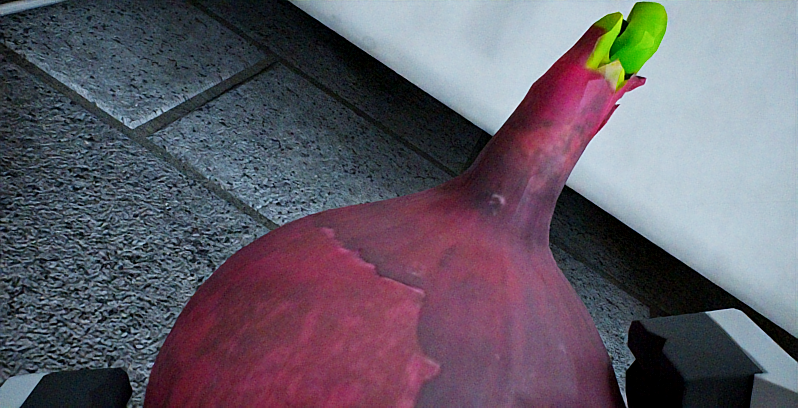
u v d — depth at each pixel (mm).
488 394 74
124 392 93
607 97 91
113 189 417
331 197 528
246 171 499
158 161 458
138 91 505
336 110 638
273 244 92
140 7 599
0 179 380
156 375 88
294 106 604
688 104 186
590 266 662
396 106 712
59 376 90
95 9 560
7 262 343
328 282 80
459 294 80
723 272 207
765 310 210
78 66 492
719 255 203
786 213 191
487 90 200
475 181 93
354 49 768
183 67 560
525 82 196
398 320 76
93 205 400
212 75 573
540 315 84
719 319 91
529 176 90
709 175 193
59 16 527
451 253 86
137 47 549
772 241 196
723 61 178
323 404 71
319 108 624
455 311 78
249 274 87
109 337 340
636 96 189
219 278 92
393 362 73
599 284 640
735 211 195
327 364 73
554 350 82
